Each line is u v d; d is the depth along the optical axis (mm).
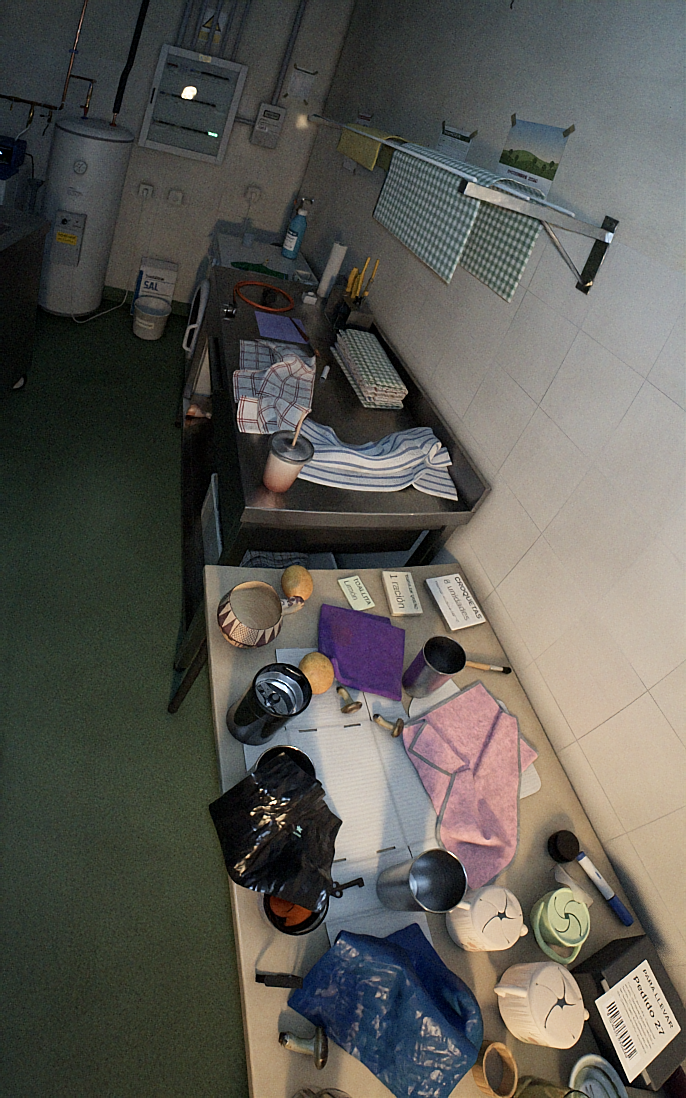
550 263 1017
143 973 315
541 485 857
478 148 1398
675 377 639
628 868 253
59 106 2909
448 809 410
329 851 342
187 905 476
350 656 709
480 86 1441
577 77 1020
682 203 697
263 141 3068
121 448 2062
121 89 2731
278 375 1349
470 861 324
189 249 3319
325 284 2084
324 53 3012
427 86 1799
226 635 668
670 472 588
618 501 667
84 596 1318
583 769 434
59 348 2632
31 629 1136
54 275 2753
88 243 2747
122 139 2648
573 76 1034
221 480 1167
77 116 2806
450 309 1367
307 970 192
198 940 400
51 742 817
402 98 2002
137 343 2941
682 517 533
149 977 310
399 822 399
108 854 562
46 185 2689
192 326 2323
